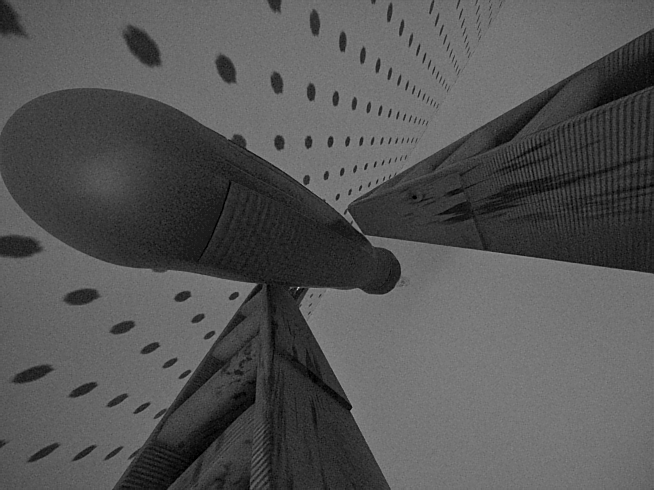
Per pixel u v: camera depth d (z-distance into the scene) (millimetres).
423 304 314
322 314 381
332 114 156
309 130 145
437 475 254
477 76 380
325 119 152
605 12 318
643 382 208
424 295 316
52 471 115
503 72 361
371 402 307
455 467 249
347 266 53
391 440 284
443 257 320
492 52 380
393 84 208
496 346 264
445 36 253
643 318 220
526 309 262
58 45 54
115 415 131
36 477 109
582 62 312
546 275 262
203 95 85
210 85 85
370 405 307
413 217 50
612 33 306
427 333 301
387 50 172
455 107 382
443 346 288
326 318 375
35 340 81
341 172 212
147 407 152
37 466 107
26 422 92
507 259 284
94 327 95
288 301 59
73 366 97
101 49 60
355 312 355
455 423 260
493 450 240
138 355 123
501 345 262
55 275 76
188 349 157
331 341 359
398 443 280
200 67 80
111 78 64
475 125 356
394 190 50
